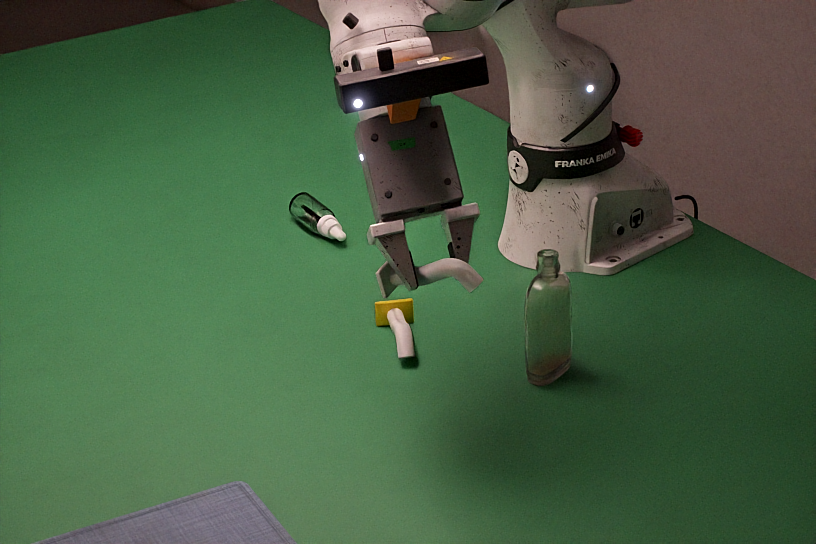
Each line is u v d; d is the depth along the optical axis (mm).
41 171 2298
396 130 1595
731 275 1953
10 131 2428
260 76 2580
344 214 2139
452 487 1603
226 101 2495
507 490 1595
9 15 5576
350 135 2363
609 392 1740
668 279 1951
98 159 2326
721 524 1534
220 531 1550
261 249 2062
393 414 1721
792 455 1626
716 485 1588
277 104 2476
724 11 3380
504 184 2198
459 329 1869
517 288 1947
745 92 3389
